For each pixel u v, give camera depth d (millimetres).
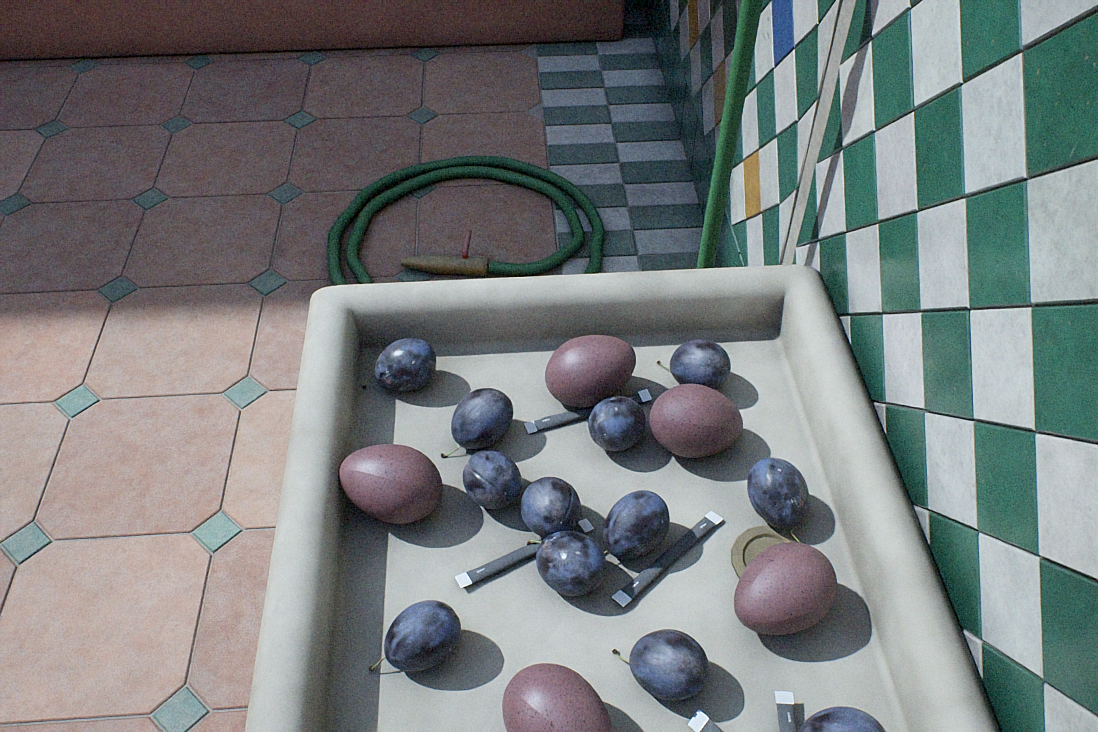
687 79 1443
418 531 732
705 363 796
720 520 735
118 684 903
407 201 1414
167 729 874
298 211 1397
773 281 850
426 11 1668
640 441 792
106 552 1001
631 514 690
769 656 663
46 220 1380
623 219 1385
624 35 1754
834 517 740
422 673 654
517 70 1670
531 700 583
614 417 752
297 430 735
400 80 1645
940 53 626
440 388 832
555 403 821
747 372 846
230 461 1086
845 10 796
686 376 806
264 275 1299
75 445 1098
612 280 847
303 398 755
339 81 1642
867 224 766
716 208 891
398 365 797
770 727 629
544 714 576
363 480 700
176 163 1476
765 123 1038
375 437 794
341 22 1672
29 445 1098
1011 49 540
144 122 1555
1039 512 534
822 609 644
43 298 1267
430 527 734
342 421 750
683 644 620
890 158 713
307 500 685
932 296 654
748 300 852
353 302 831
